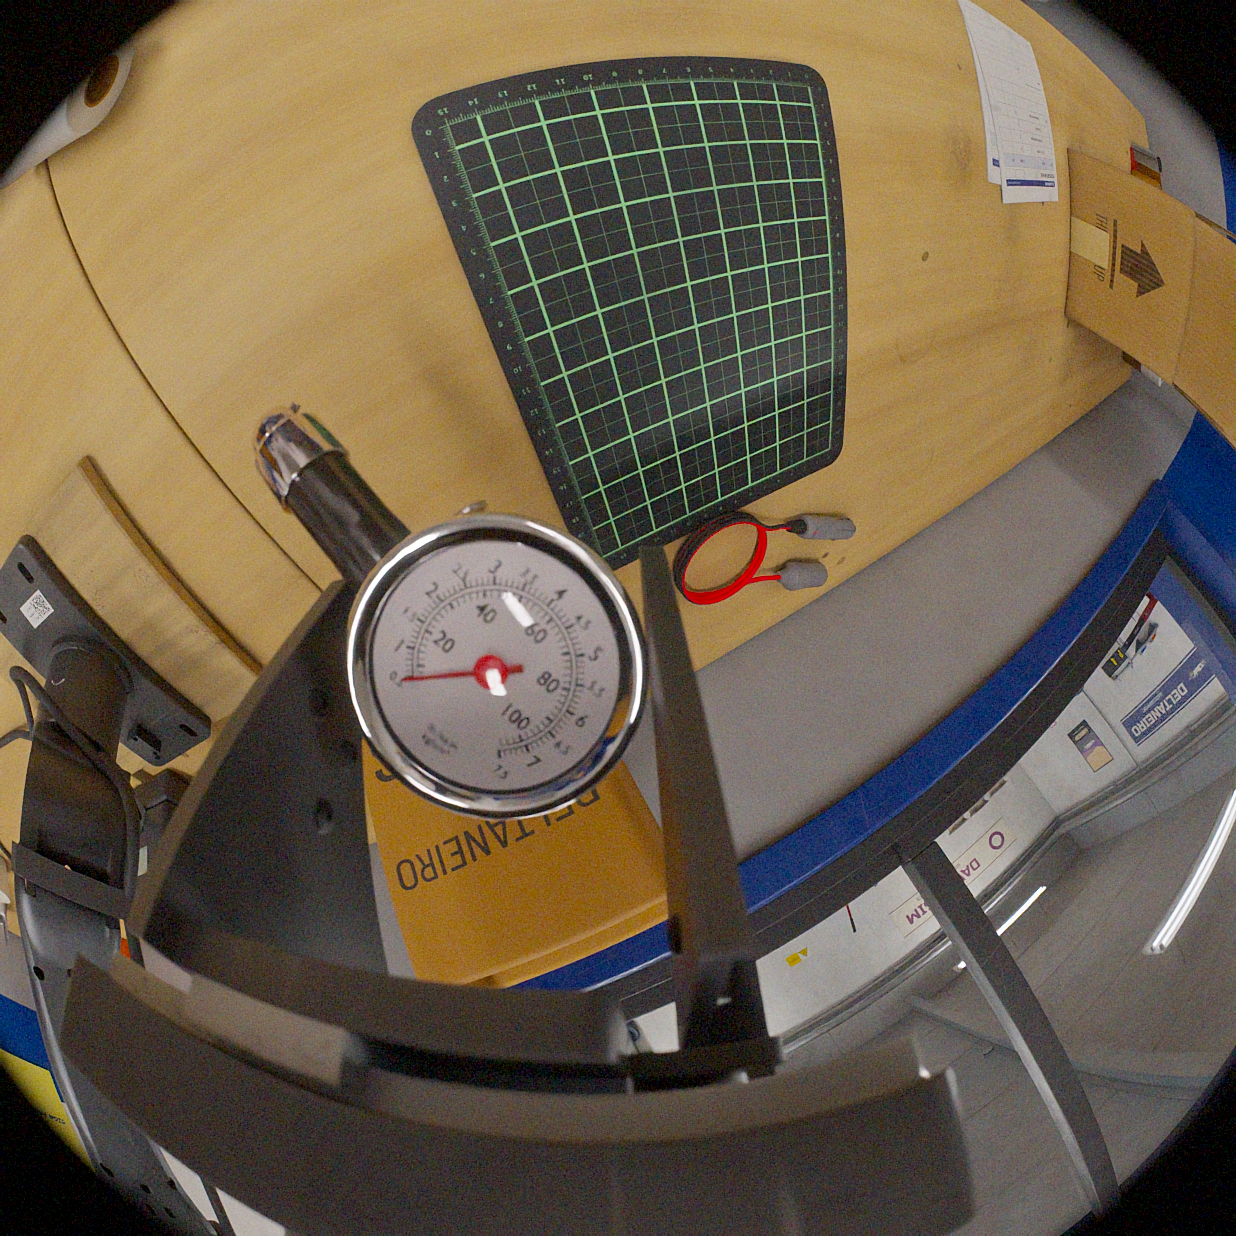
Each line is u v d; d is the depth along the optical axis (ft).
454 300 0.594
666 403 0.869
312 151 0.328
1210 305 0.412
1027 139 0.531
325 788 0.249
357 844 0.271
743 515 1.136
